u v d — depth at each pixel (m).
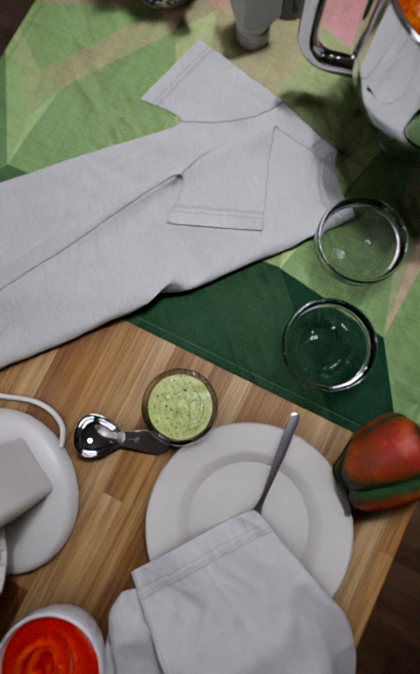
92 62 0.474
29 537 0.376
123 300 0.412
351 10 0.473
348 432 0.408
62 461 0.394
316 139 0.448
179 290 0.419
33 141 0.463
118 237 0.438
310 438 0.408
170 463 0.392
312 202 0.438
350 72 0.401
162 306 0.431
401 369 0.414
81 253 0.437
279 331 0.423
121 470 0.410
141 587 0.374
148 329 0.428
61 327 0.416
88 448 0.407
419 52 0.277
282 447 0.388
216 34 0.474
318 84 0.461
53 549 0.382
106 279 0.429
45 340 0.417
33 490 0.347
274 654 0.339
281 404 0.414
